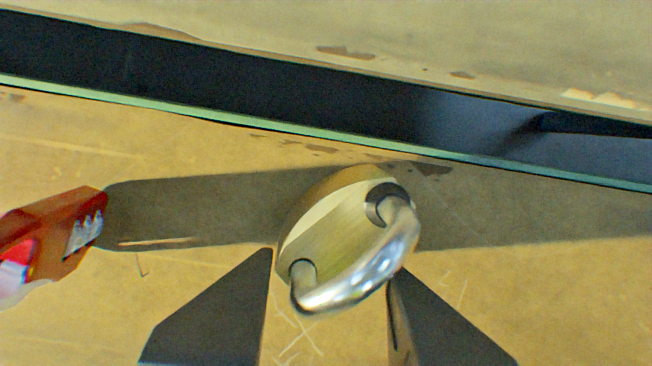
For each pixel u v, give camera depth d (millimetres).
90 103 187
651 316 212
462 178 199
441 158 202
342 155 195
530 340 211
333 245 156
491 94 203
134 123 189
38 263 146
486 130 1088
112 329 201
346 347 207
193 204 195
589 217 204
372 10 187
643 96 197
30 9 186
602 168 1114
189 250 197
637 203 204
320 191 172
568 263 206
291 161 194
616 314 211
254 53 202
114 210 194
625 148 1110
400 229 119
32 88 190
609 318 211
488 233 203
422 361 115
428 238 202
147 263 197
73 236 164
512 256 205
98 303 199
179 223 196
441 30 189
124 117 188
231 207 196
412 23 188
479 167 198
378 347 208
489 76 193
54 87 185
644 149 1112
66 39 1015
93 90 186
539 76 194
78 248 179
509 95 198
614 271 208
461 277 205
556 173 200
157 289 199
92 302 199
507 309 208
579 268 207
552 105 205
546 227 204
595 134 906
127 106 188
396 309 142
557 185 201
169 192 194
